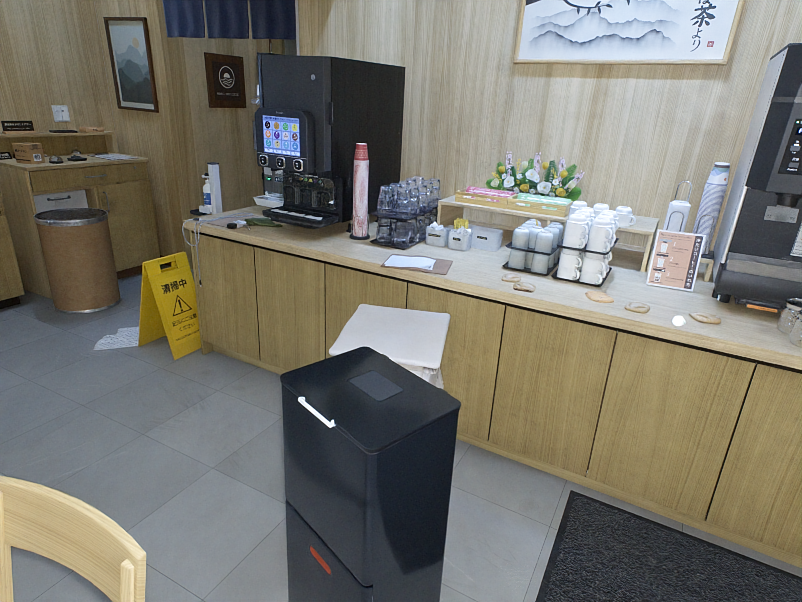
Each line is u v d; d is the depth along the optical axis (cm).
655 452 200.3
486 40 281.6
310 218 260.7
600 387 203.0
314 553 147.4
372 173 285.4
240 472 224.5
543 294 206.4
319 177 257.9
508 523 205.2
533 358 213.0
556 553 192.9
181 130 424.2
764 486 185.4
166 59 400.4
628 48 250.6
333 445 125.0
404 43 303.9
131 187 419.2
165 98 409.7
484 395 229.8
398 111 295.7
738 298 197.6
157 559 183.0
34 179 357.9
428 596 149.9
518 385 220.1
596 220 211.5
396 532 129.1
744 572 190.6
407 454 122.3
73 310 365.5
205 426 253.2
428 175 321.1
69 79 410.4
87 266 358.9
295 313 271.0
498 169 289.9
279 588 174.4
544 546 195.9
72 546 101.4
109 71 430.7
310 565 149.9
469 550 192.2
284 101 246.7
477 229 302.6
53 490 102.7
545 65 271.3
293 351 280.2
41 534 104.3
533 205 259.0
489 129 294.7
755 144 189.6
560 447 219.3
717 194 222.1
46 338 330.1
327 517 135.4
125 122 440.2
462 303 221.3
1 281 358.0
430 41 296.3
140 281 429.6
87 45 416.8
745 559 196.2
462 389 234.5
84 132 416.6
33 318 355.8
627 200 271.4
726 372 180.0
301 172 245.2
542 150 284.3
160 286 304.5
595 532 203.0
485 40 281.9
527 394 219.3
